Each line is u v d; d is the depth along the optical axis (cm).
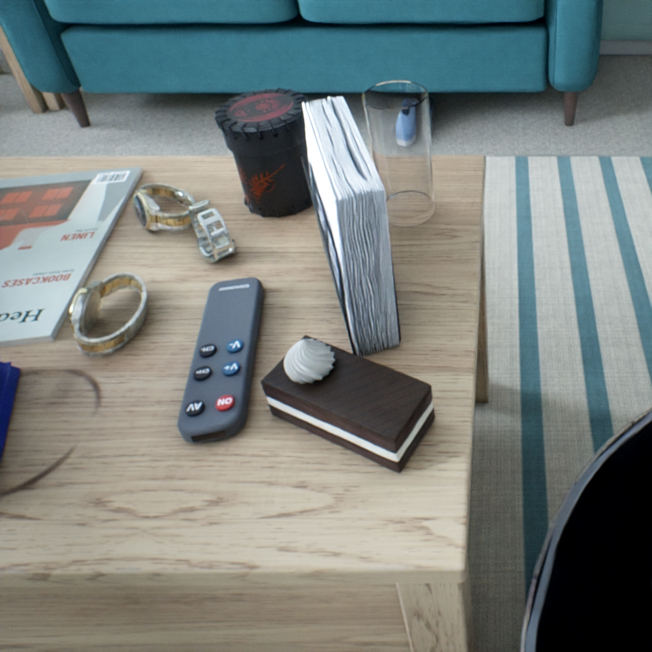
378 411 45.4
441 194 74.6
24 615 46.3
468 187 75.8
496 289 125.8
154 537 42.3
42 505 44.0
